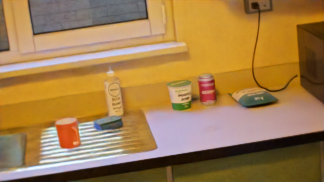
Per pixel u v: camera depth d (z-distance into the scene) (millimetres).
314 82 2832
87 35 2995
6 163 2890
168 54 3028
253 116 2762
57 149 2646
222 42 3046
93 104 3020
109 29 3001
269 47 3079
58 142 2714
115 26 3001
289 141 2520
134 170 2470
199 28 3017
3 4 2938
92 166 2452
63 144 2626
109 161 2480
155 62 3029
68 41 2990
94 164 2468
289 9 3049
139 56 2952
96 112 3030
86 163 2486
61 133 2614
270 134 2552
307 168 2603
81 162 2500
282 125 2627
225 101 2985
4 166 2891
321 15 3075
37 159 2567
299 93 2973
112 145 2622
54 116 3010
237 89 3088
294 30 3075
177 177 2543
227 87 3080
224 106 2922
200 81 2927
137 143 2610
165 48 2958
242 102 2863
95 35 2999
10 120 2989
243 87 3089
